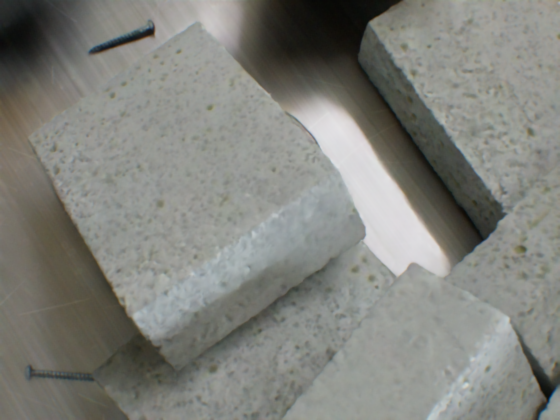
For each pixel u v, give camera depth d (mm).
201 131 335
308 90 412
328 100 411
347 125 408
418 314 287
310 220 310
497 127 367
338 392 283
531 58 375
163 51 369
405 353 281
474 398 280
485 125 367
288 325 344
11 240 391
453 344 276
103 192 333
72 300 385
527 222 329
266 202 304
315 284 347
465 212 399
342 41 418
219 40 417
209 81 350
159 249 308
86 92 409
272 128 324
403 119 403
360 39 419
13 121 405
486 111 369
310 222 311
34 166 400
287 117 324
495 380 284
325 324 344
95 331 382
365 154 405
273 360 340
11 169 399
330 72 414
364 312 345
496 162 363
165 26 418
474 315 278
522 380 298
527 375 299
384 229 396
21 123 405
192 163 326
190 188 319
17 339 380
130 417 334
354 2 424
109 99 362
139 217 320
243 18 420
